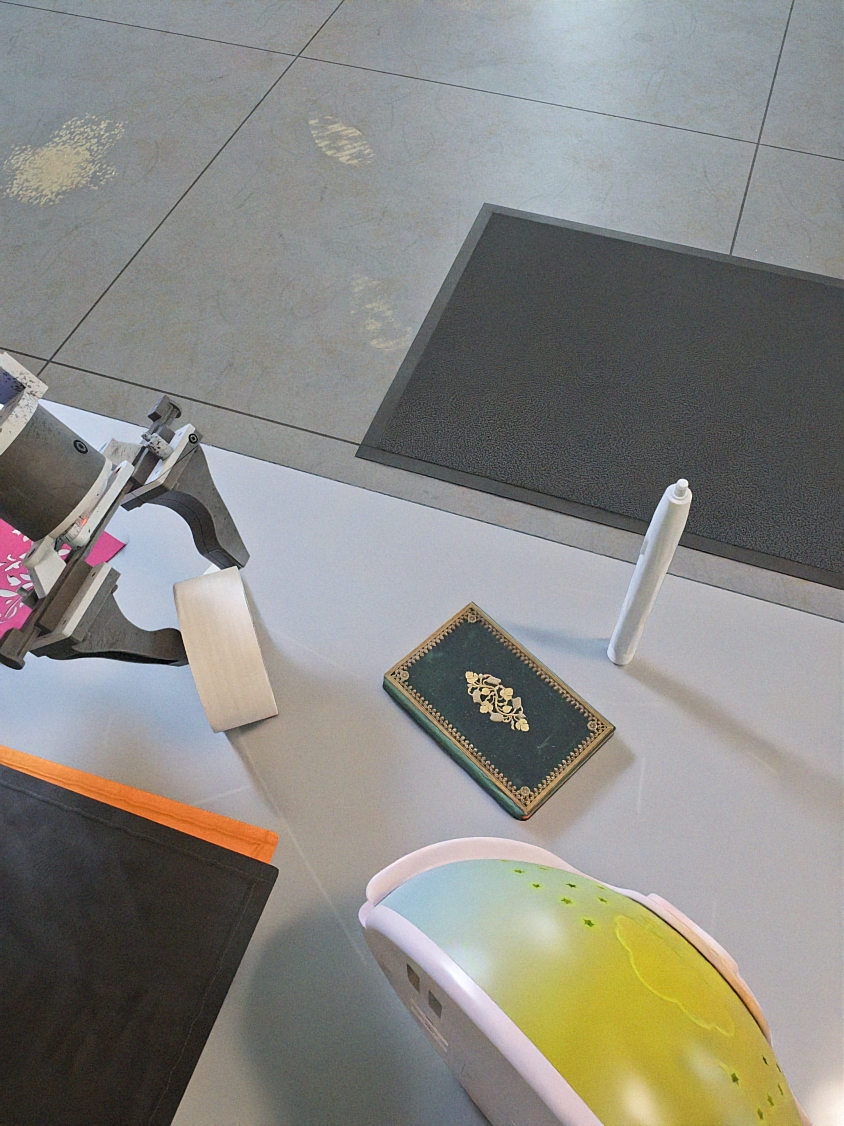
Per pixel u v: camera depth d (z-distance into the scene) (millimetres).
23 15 2614
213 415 1756
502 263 1999
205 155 2230
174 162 2214
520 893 323
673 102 2364
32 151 2239
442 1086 439
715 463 1686
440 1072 442
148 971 465
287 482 644
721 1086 277
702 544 1587
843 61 2481
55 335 1878
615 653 555
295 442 1718
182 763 529
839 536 1595
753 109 2348
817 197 2142
